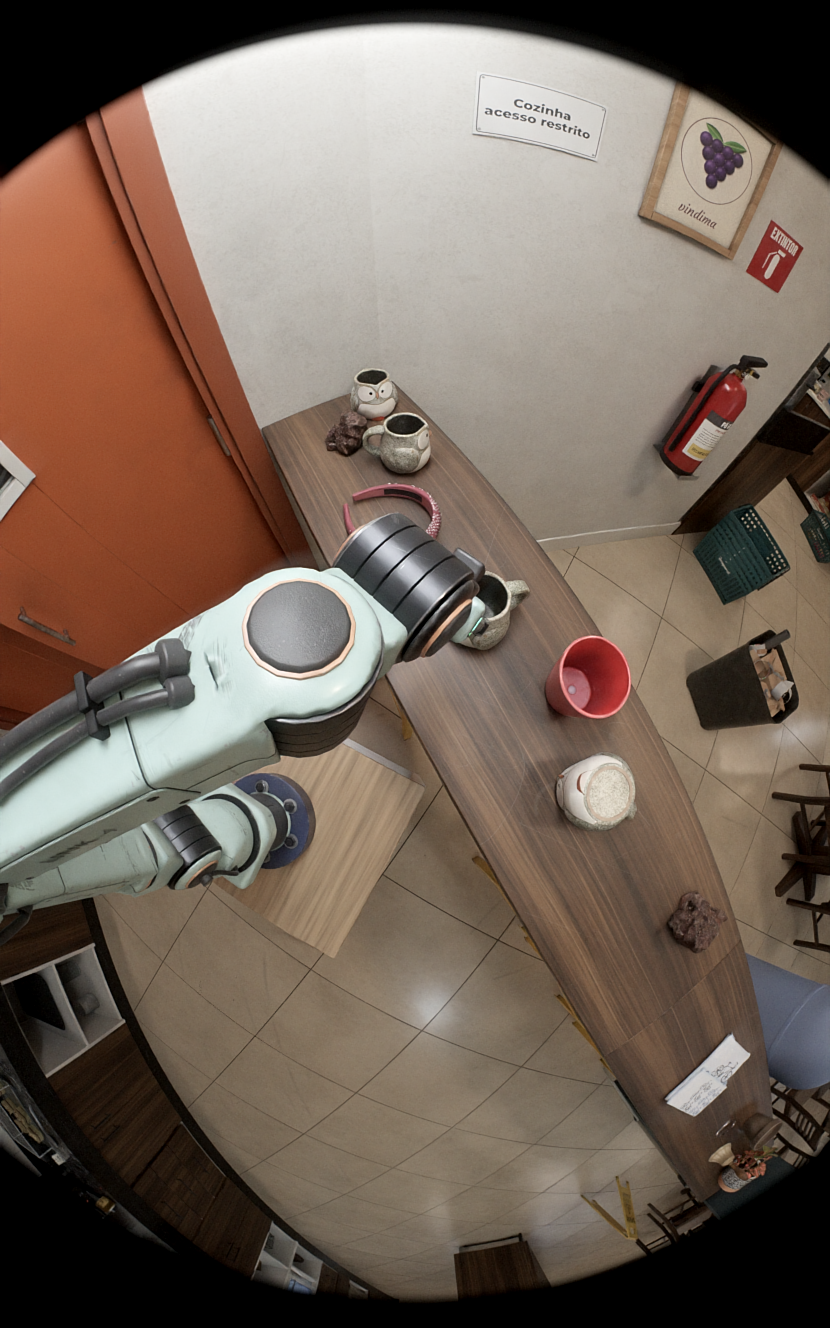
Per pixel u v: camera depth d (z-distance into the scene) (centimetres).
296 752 11.8
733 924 39.1
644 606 170.0
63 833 6.7
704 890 41.8
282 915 54.4
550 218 33.9
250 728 8.4
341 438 61.4
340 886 56.4
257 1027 110.0
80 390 34.2
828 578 184.2
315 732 9.9
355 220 32.9
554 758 48.9
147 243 20.5
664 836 45.0
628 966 39.0
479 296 53.1
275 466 80.6
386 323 57.1
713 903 40.9
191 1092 88.4
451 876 135.6
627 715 50.5
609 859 44.5
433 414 85.7
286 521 99.0
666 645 164.0
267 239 30.7
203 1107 84.9
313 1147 81.0
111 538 60.4
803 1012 41.8
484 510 60.5
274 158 16.7
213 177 15.9
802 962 100.9
